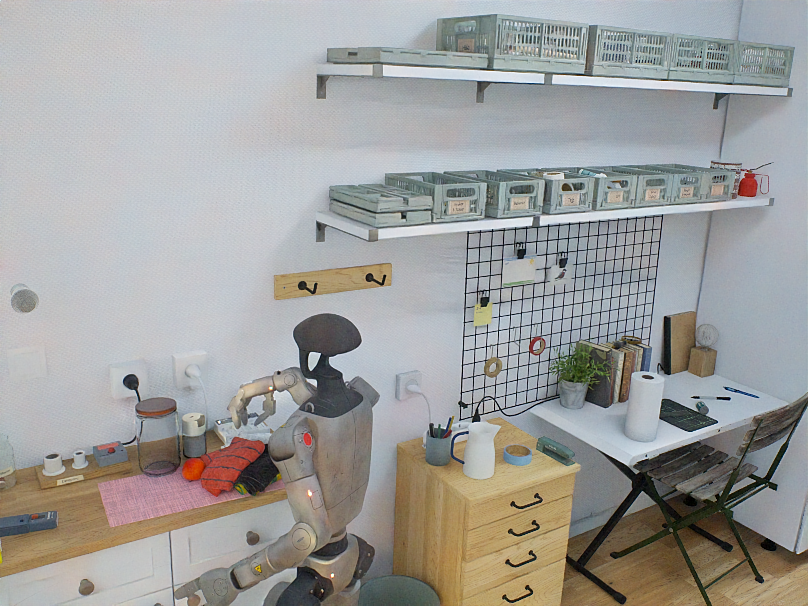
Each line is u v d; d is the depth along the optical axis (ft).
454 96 7.485
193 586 5.353
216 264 6.591
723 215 10.022
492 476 7.552
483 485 7.375
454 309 8.189
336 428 5.163
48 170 5.674
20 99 5.452
